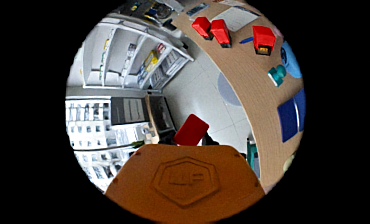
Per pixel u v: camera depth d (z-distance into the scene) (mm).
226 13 155
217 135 957
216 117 974
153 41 898
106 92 1092
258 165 365
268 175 90
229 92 477
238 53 185
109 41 348
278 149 98
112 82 1150
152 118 1132
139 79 1184
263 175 106
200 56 1089
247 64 173
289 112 84
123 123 861
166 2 449
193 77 1181
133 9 1861
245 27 138
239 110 794
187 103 1256
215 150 62
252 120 173
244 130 745
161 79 1306
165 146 70
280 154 87
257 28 66
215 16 200
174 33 1479
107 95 1095
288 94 89
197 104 1147
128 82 1410
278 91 116
